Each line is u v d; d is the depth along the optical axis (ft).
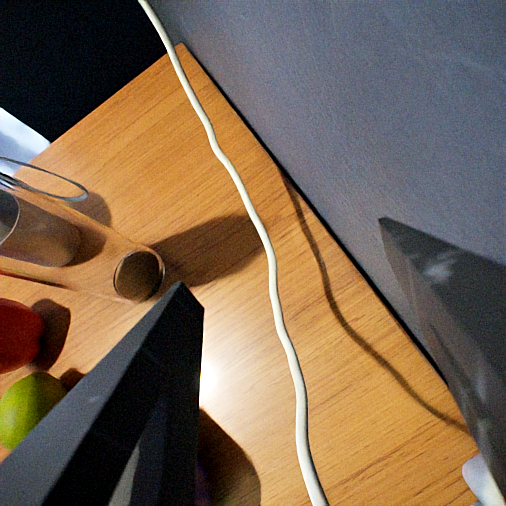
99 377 0.174
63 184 1.470
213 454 0.943
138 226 1.270
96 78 2.394
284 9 0.373
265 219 1.114
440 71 0.219
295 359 0.669
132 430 0.167
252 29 0.521
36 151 6.378
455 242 0.349
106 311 1.199
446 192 0.304
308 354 0.945
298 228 1.068
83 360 1.167
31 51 2.076
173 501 0.181
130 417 0.167
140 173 1.349
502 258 0.289
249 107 1.029
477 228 0.295
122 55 2.360
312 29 0.342
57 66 2.211
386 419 0.842
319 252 1.024
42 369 1.209
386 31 0.242
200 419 0.983
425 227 0.395
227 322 1.047
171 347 0.207
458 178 0.274
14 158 6.524
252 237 1.109
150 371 0.186
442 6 0.187
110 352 0.191
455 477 0.767
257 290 1.048
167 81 1.464
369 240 0.690
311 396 0.910
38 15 1.957
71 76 2.301
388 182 0.411
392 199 0.434
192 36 1.198
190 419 0.209
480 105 0.206
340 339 0.931
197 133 1.320
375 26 0.250
